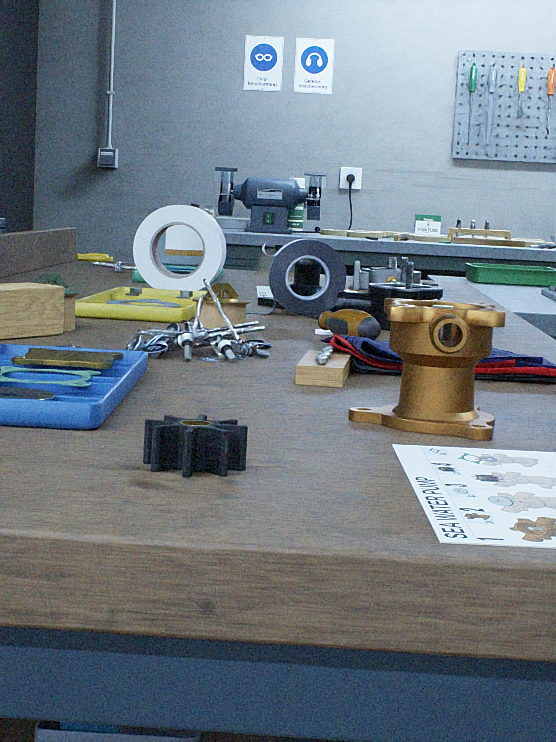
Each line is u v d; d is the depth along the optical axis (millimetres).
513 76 5208
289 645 549
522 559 513
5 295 1129
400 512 581
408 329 788
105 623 520
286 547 515
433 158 5279
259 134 5298
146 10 5256
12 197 4953
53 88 5312
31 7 5078
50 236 2170
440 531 548
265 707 553
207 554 515
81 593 519
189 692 554
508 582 511
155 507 566
